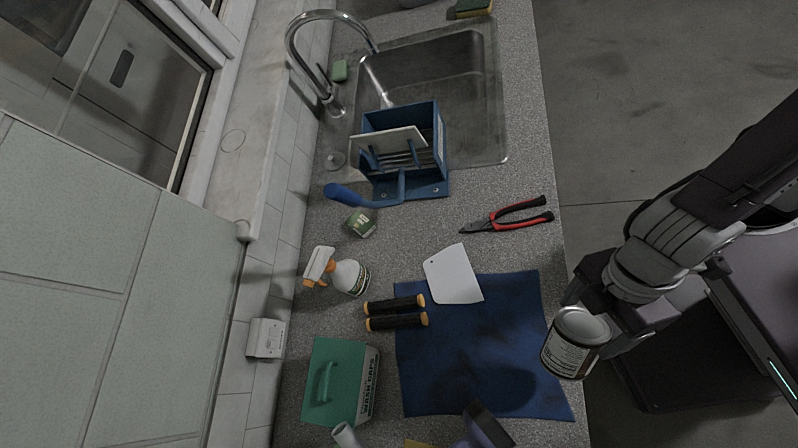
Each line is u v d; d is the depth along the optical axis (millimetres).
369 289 932
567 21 2088
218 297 776
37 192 503
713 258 447
